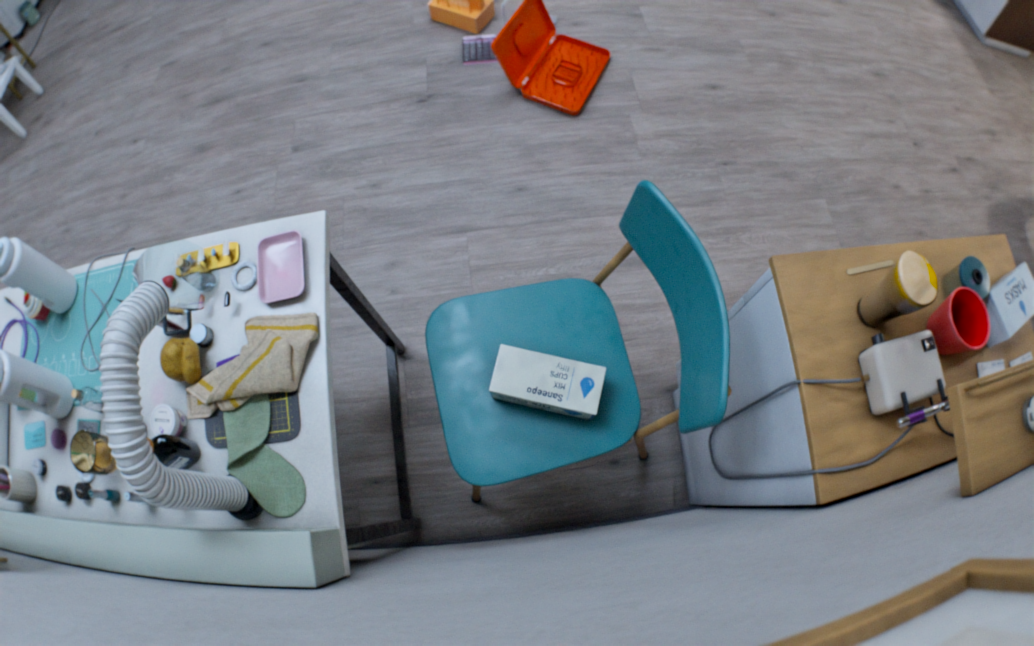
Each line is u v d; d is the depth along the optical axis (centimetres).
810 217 176.0
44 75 219.5
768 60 196.8
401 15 206.7
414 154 185.8
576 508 152.1
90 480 80.9
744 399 105.4
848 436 77.5
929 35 206.9
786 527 66.9
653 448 156.2
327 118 192.1
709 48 198.2
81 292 92.7
